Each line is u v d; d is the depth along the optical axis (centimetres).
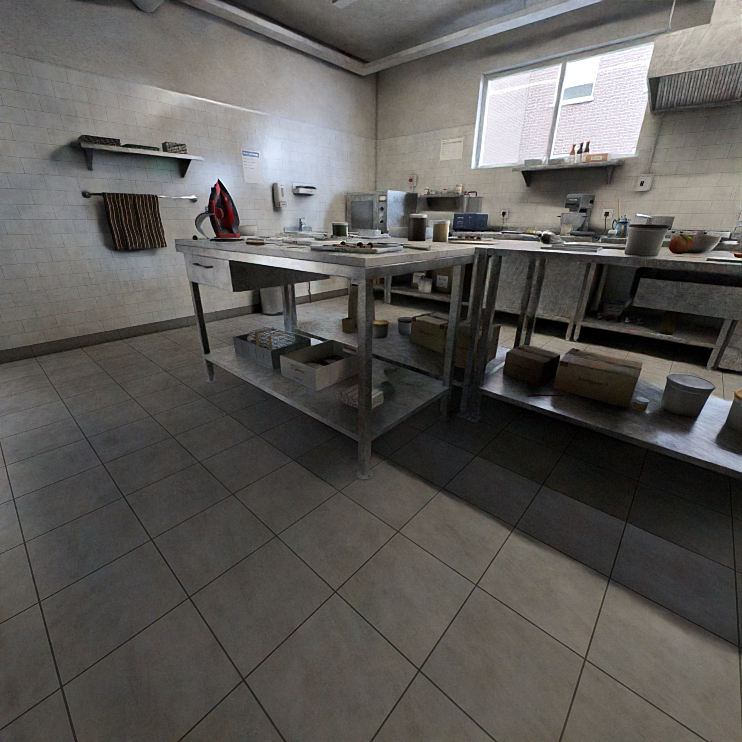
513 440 177.6
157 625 94.8
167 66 288.3
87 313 293.8
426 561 114.1
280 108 367.6
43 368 255.4
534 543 120.7
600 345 316.0
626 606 100.7
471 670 86.1
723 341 268.5
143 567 110.7
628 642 91.9
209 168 332.8
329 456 164.3
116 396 216.6
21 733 73.8
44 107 243.2
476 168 399.1
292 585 106.0
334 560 114.1
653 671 85.8
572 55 322.0
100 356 278.6
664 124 289.3
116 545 118.0
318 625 95.6
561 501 139.0
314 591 104.4
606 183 326.1
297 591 104.3
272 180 382.2
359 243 141.4
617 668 86.5
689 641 92.1
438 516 131.6
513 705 79.7
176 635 92.6
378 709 79.0
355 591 104.6
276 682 83.4
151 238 305.5
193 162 321.5
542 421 194.8
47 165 252.3
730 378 251.4
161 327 339.7
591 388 174.9
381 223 431.0
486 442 175.8
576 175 339.6
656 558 115.4
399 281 505.7
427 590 105.0
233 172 349.9
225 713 77.9
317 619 97.0
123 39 263.9
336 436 179.4
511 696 81.3
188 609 99.0
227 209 179.3
